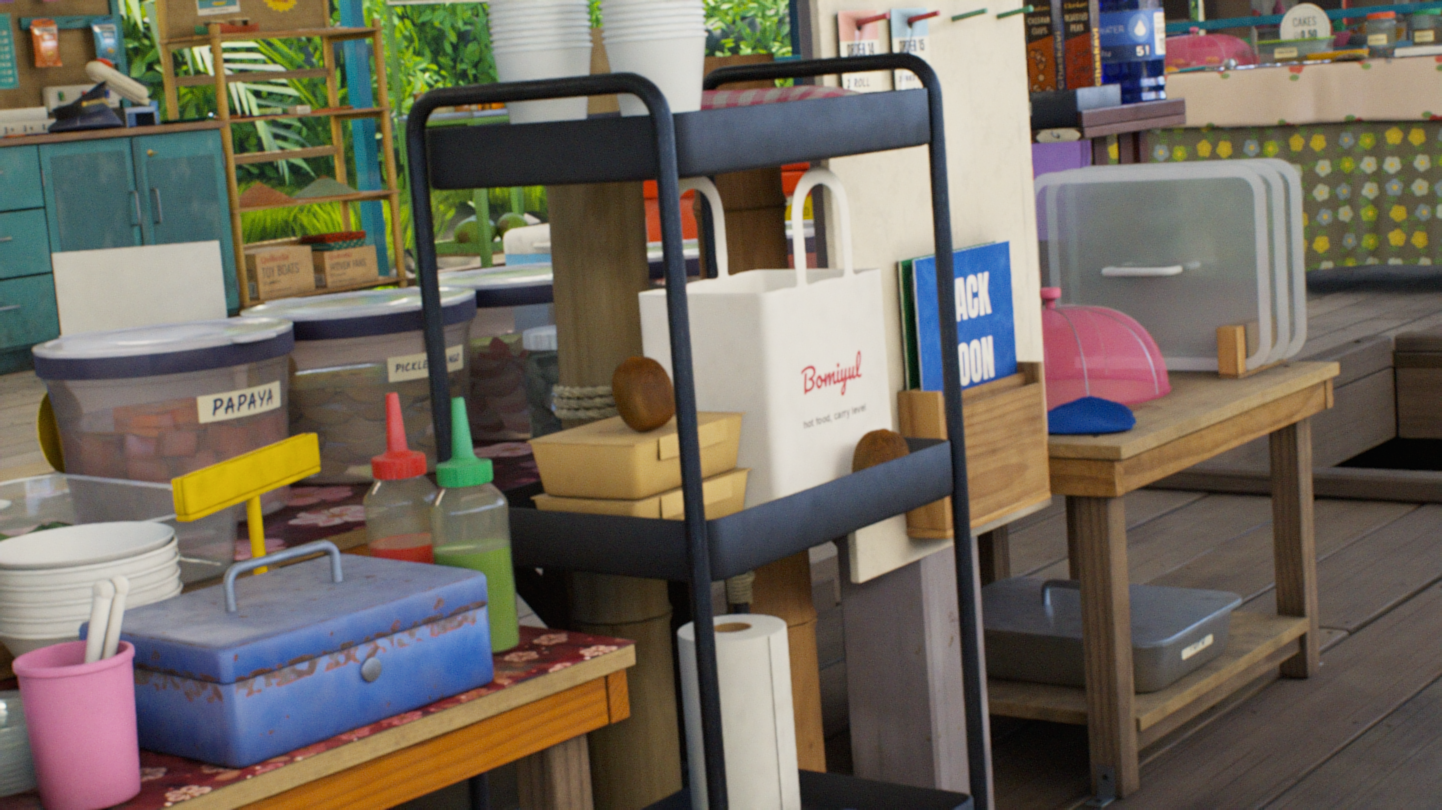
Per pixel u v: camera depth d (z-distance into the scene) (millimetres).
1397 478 4295
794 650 2541
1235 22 9767
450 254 10875
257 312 2699
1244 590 3717
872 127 2070
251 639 1569
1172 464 2763
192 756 1593
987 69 2571
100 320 2737
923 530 2445
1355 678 3169
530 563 2021
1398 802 2647
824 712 3214
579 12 2000
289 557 1697
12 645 1760
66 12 9367
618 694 1844
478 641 1727
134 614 1675
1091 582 2709
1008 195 2616
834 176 2152
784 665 2266
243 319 2608
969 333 2507
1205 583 3786
